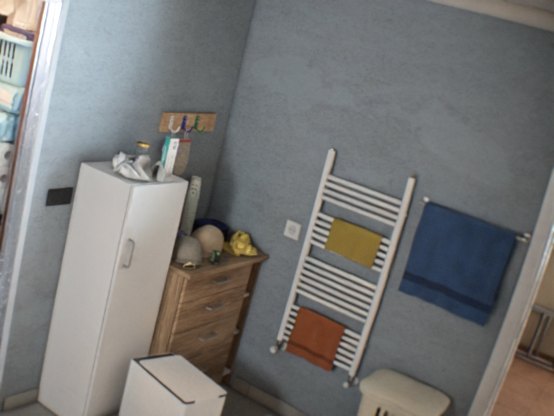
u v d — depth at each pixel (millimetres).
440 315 3679
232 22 4237
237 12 4246
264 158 4335
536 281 3389
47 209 3561
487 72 3517
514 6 3379
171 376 3514
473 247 3481
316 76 4117
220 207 4532
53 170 3518
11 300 3544
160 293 3834
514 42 3425
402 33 3796
